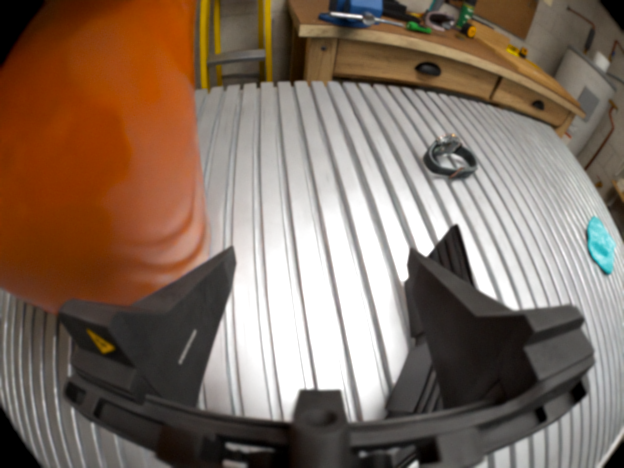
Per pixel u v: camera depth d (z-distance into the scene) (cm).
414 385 16.3
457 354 8.1
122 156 8.3
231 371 20.4
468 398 7.0
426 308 10.5
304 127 36.7
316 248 26.4
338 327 23.7
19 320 15.4
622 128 80.8
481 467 15.1
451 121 43.9
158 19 6.2
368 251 26.9
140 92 7.6
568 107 76.8
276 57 113.6
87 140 6.2
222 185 29.5
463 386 7.4
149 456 14.2
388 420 5.6
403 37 57.9
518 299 25.8
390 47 64.5
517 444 15.9
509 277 27.5
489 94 81.6
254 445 5.4
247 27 96.0
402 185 32.4
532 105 83.4
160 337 6.8
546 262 29.1
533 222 32.6
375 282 25.1
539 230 31.9
